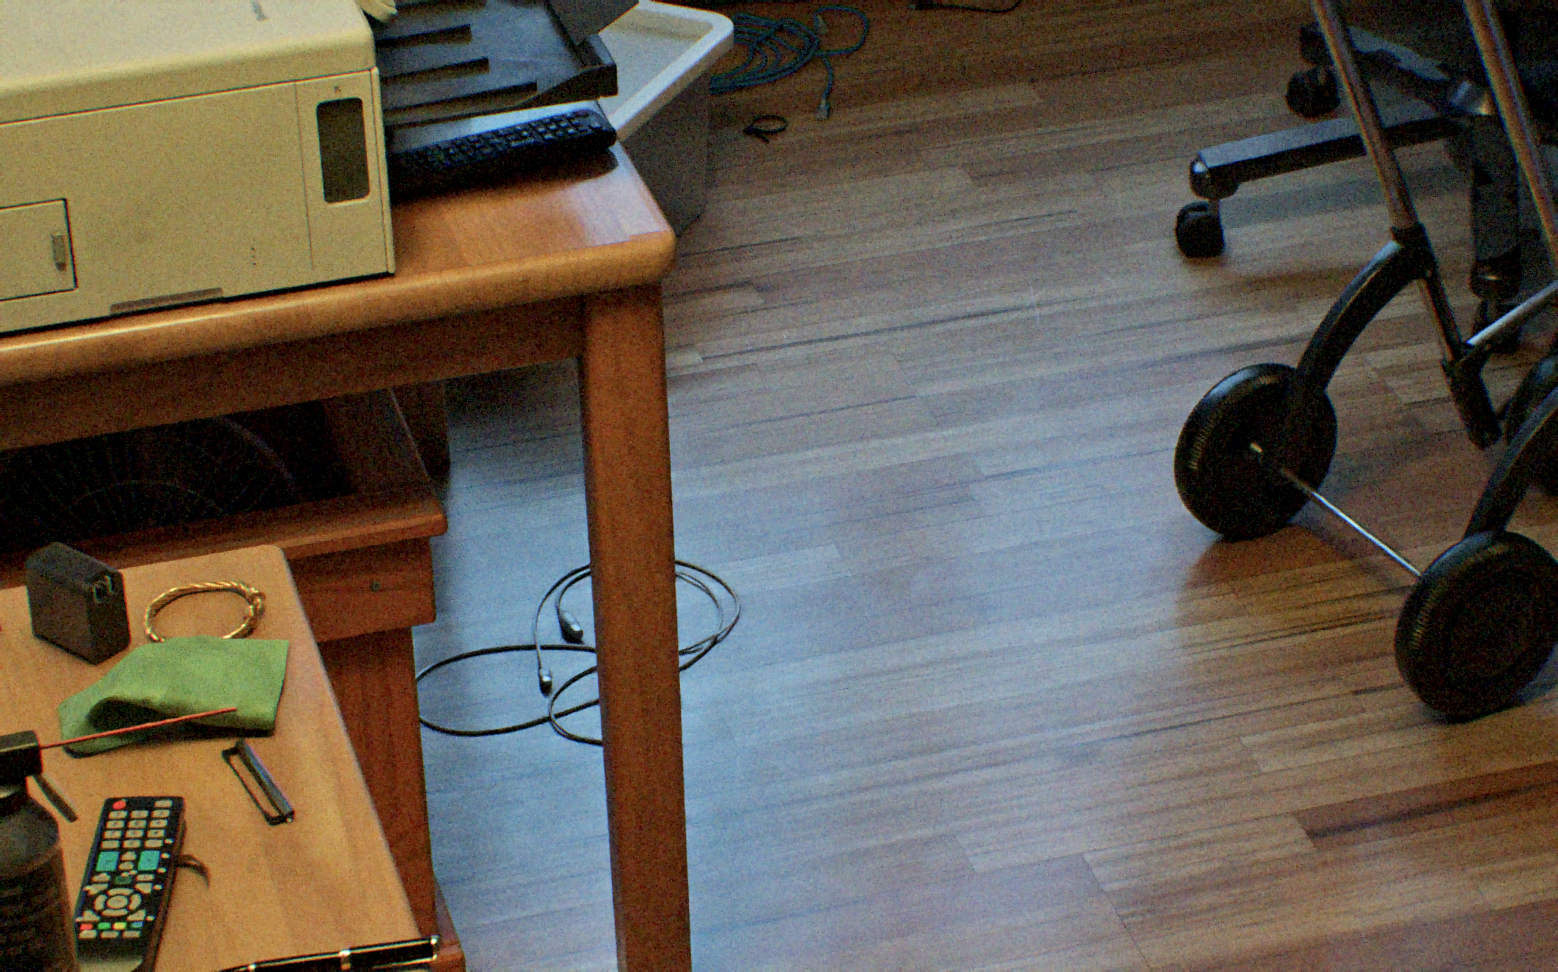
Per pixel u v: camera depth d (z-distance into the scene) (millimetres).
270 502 3474
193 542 3272
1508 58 3632
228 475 3646
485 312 3171
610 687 3353
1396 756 3860
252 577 2740
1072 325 4598
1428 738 3883
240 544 3268
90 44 3000
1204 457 4112
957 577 4153
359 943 2391
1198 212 4724
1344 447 4350
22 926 2240
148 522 3466
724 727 3935
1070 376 4499
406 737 3422
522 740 3926
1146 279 4686
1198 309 4621
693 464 4361
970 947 3628
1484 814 3776
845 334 4596
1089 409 4436
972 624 4077
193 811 2510
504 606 4132
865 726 3929
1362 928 3634
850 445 4385
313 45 3001
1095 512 4253
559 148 3260
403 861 3481
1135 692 3965
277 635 2678
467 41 3251
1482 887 3680
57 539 3629
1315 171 4907
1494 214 4520
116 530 3465
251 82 3000
